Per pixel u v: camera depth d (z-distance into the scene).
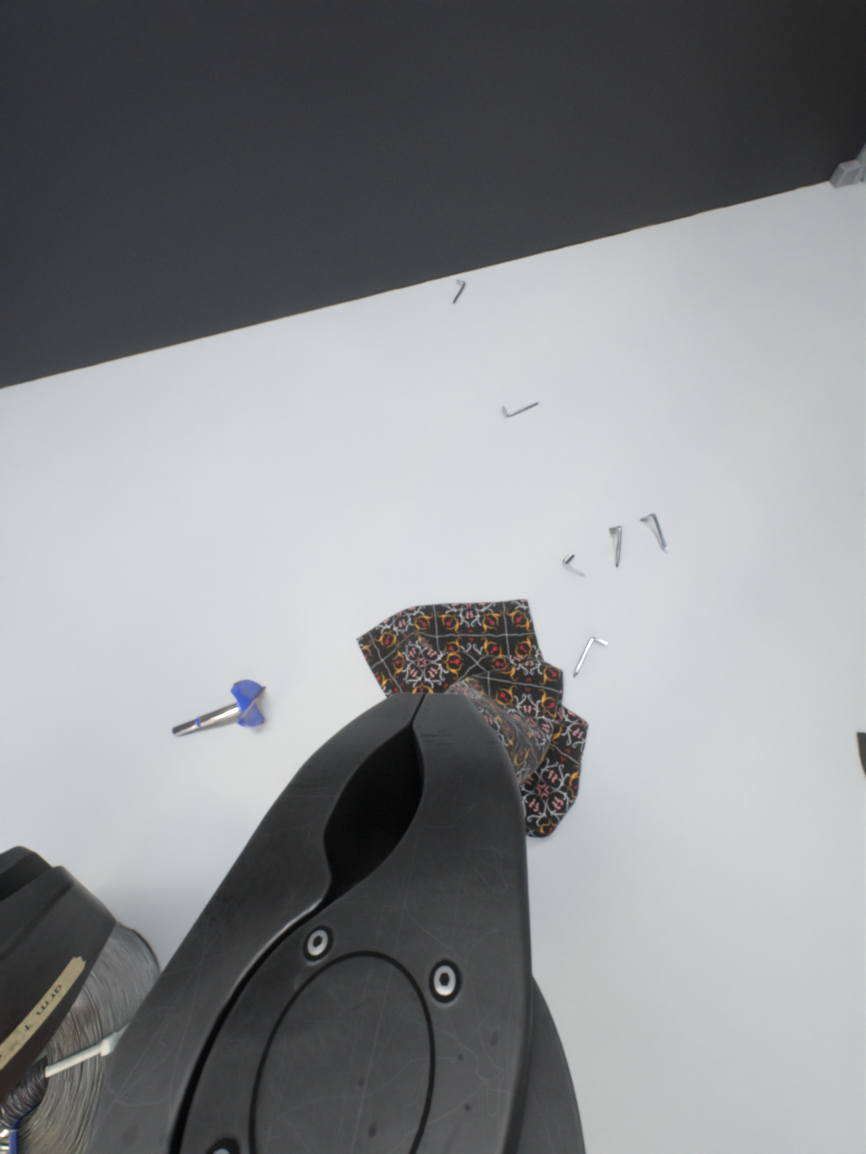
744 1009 0.244
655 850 0.279
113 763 0.357
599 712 0.316
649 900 0.269
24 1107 0.253
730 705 0.304
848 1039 0.234
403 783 0.126
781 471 0.366
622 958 0.261
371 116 0.386
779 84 0.408
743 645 0.318
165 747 0.356
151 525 0.451
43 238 0.435
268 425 0.481
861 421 0.373
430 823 0.085
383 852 0.120
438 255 0.508
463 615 0.358
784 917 0.257
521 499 0.395
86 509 0.474
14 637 0.422
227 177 0.411
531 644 0.336
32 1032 0.190
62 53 0.328
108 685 0.386
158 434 0.503
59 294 0.486
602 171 0.453
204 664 0.379
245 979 0.064
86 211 0.420
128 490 0.475
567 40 0.360
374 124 0.392
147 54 0.334
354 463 0.441
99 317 0.517
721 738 0.297
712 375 0.415
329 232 0.468
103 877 0.324
